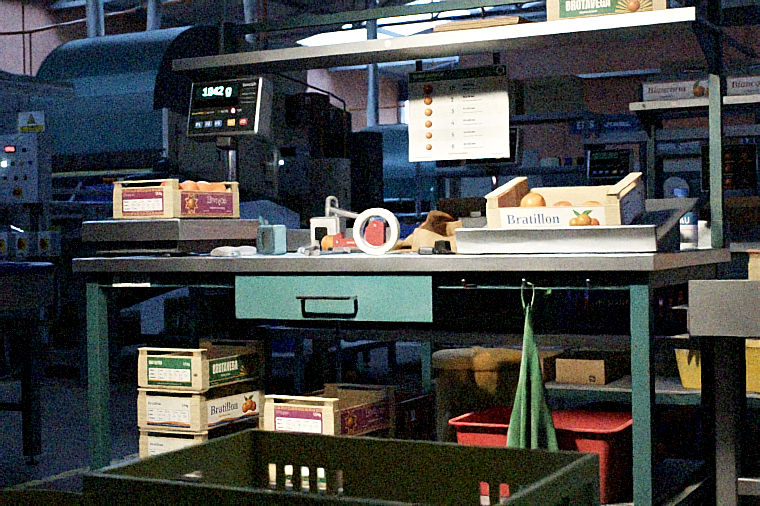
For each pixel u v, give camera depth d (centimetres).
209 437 343.7
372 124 1999.6
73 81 1253.7
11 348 770.1
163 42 1231.3
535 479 149.8
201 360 310.3
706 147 690.8
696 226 305.3
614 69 1369.7
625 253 259.7
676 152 787.9
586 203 271.9
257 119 349.6
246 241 341.5
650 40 1350.1
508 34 310.6
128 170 1166.2
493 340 352.0
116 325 730.0
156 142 1189.6
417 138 355.3
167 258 307.8
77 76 1254.0
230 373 321.3
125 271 314.2
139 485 135.9
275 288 294.3
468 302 292.2
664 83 500.7
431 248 282.2
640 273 254.3
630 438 279.3
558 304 347.7
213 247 327.5
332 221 363.6
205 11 2121.8
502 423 302.7
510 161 530.8
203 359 311.1
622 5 300.6
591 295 343.1
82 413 601.2
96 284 322.5
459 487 154.6
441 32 319.4
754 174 678.7
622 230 256.5
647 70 1340.8
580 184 1315.3
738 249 441.7
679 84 497.9
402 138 1843.0
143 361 318.1
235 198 342.8
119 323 732.4
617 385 475.1
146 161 1454.4
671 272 272.1
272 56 343.8
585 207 260.5
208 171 1236.8
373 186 1480.9
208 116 357.6
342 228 365.4
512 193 284.3
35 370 465.6
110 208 1089.4
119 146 1211.1
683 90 497.2
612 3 301.7
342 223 365.4
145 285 315.0
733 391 284.4
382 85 2883.8
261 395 334.5
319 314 288.6
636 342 254.9
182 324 732.1
